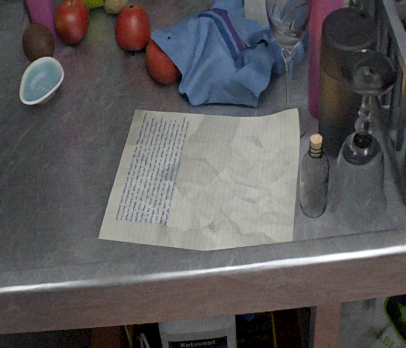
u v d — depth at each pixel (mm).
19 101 1090
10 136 1040
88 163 978
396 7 887
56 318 847
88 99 1067
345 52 800
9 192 964
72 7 1125
